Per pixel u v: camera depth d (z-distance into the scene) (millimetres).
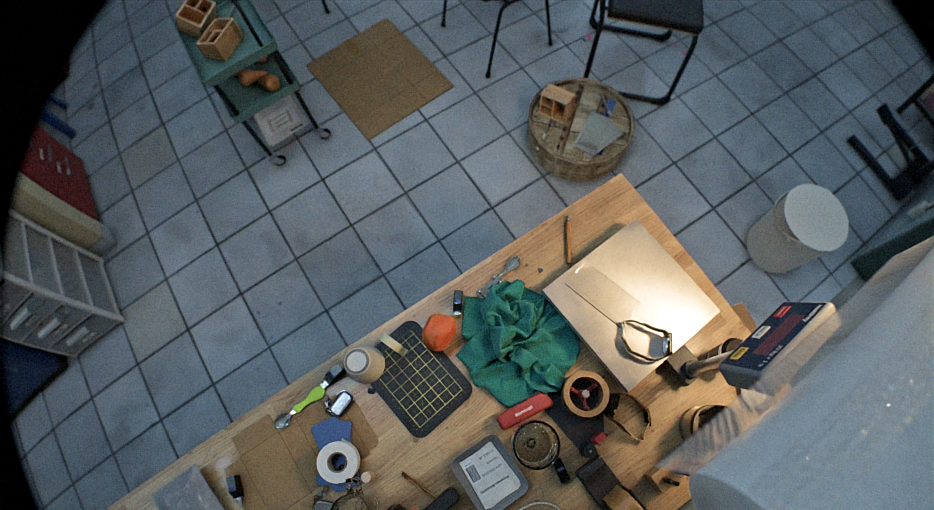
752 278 1979
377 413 992
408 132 2152
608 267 1026
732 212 2061
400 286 1954
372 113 2173
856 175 2132
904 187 2079
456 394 1001
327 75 2235
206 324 1903
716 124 2186
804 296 1961
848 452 290
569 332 1026
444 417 988
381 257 1988
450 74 2243
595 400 1000
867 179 2128
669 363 982
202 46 1478
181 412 1805
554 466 944
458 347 1031
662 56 2293
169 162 2113
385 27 2320
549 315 1037
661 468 921
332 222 2029
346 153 2121
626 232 1048
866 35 2412
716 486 351
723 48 2321
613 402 955
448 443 977
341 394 987
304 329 1902
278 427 974
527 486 939
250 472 953
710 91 2240
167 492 902
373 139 2141
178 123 2174
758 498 298
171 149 2133
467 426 986
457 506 944
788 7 2434
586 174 2043
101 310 1765
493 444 974
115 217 2036
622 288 1013
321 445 967
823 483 283
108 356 1860
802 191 1724
